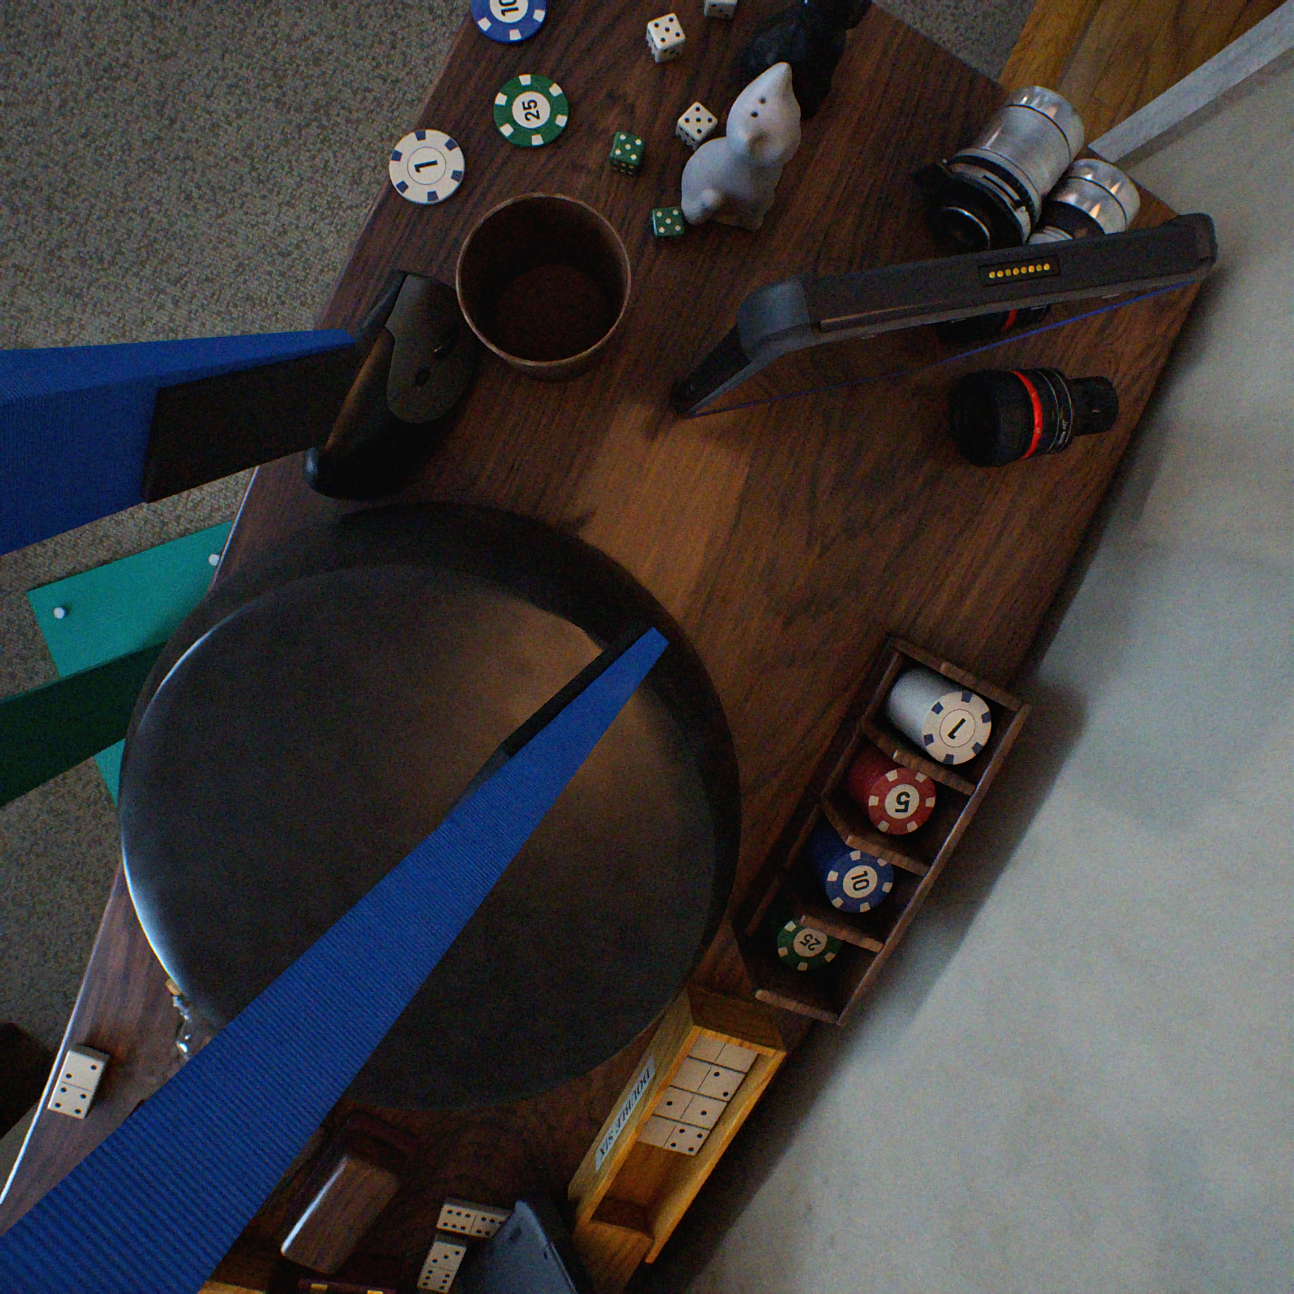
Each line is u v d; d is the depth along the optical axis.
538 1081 0.373
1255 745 0.293
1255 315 0.389
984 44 1.108
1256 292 0.395
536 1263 0.432
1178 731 0.336
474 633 0.327
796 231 0.391
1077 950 0.337
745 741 0.442
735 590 0.425
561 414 0.398
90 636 1.136
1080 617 0.442
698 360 0.400
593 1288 0.413
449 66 0.357
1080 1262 0.264
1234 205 0.443
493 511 0.382
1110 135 0.628
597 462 0.405
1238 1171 0.231
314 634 0.320
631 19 0.361
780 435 0.412
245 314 1.083
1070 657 0.436
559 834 0.348
